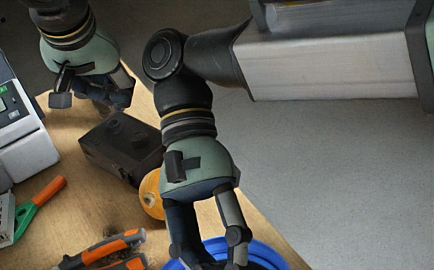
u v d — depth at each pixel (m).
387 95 0.524
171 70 0.631
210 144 0.609
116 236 0.793
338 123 2.265
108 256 0.806
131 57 3.013
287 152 2.211
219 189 0.596
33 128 0.929
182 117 0.616
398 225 1.844
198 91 0.627
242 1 3.181
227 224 0.584
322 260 1.813
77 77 0.718
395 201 1.917
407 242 1.789
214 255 0.748
